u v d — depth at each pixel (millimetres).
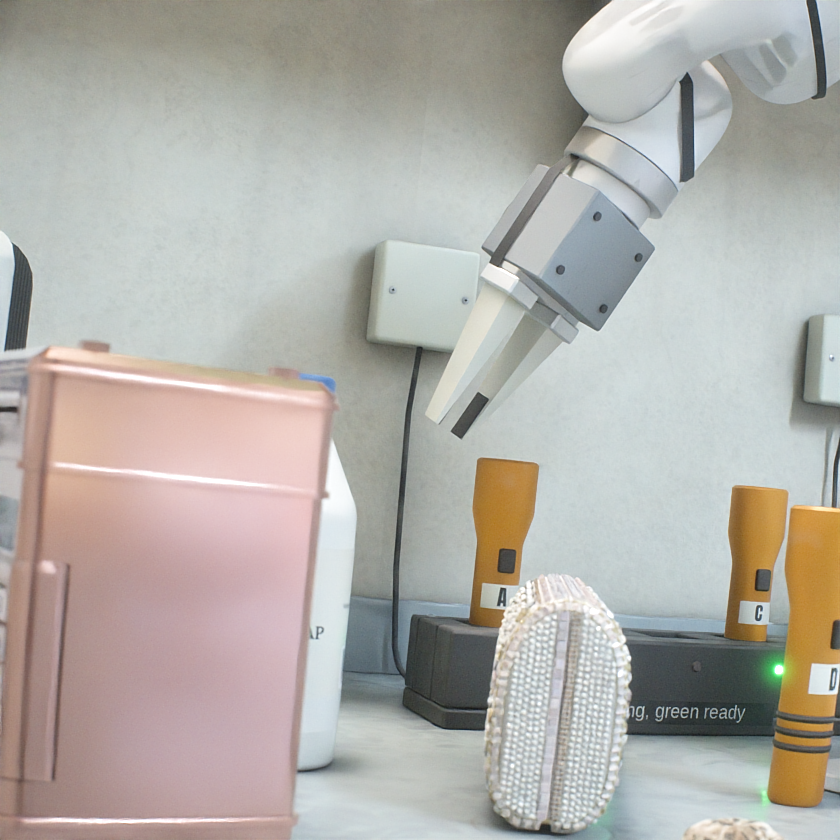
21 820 477
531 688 612
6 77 1031
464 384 896
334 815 613
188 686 514
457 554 1144
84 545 492
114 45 1057
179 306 1075
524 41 1163
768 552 982
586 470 1179
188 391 509
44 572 482
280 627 534
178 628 512
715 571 1218
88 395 490
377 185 1124
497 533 921
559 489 1172
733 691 938
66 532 488
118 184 1059
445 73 1141
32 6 1036
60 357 484
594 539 1182
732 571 996
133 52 1062
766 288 1235
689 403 1210
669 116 863
